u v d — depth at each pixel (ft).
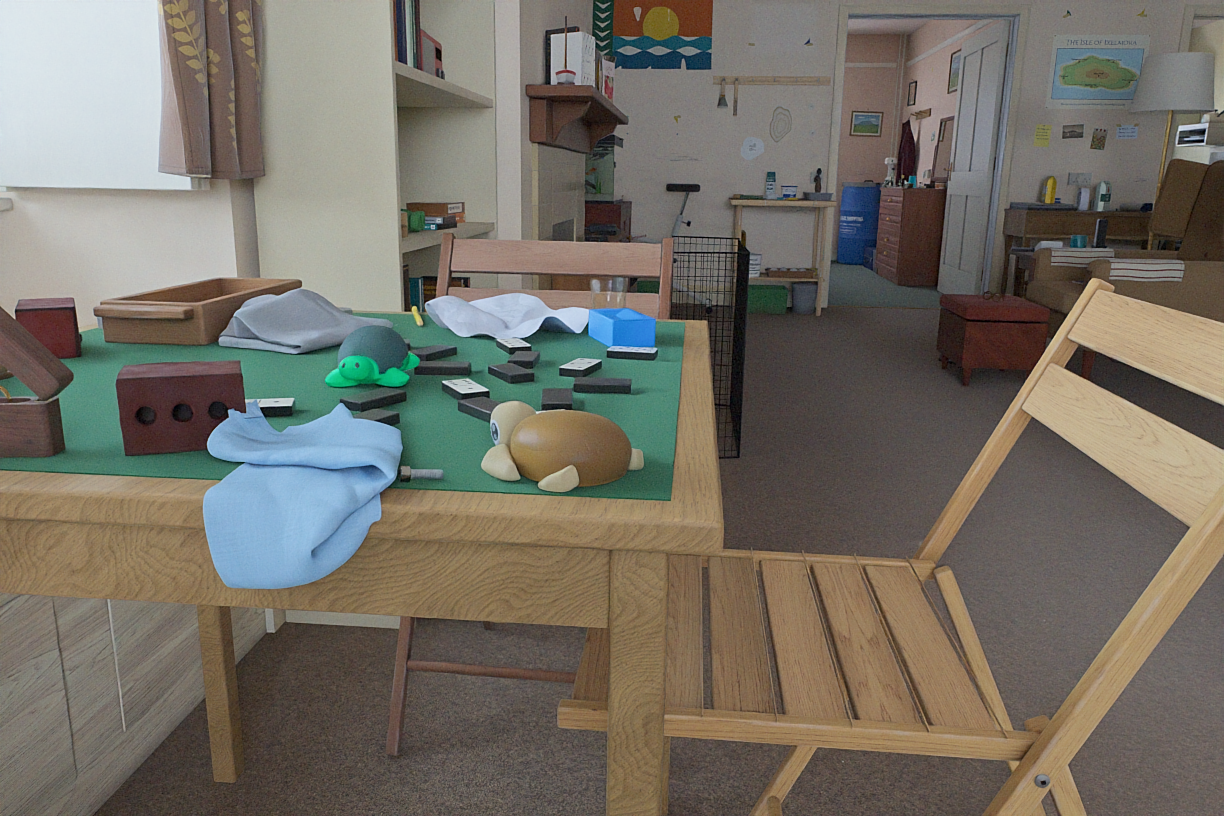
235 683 4.542
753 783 4.646
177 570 1.919
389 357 2.610
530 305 3.770
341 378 2.610
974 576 7.145
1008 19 20.828
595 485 1.822
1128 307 2.981
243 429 2.004
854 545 7.717
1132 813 4.469
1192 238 14.244
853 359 15.844
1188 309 12.775
